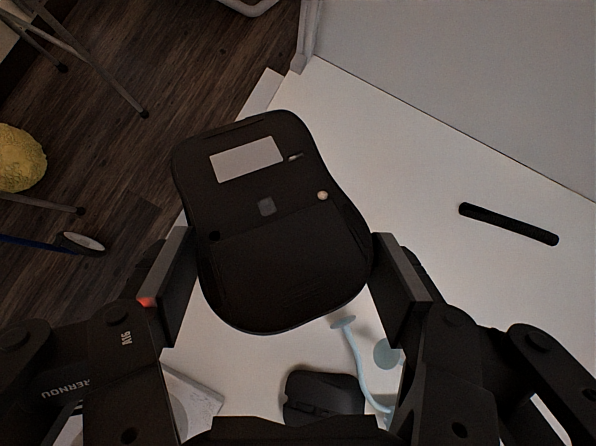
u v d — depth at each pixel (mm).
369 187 400
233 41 1360
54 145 1273
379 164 404
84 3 1351
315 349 373
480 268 394
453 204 402
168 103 1315
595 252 402
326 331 376
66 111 1292
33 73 1305
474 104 357
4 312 1190
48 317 1195
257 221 113
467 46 294
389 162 405
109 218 1248
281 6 1389
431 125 413
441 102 381
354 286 100
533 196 408
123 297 80
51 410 68
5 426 65
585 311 393
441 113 400
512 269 395
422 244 394
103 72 986
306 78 414
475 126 391
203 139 135
